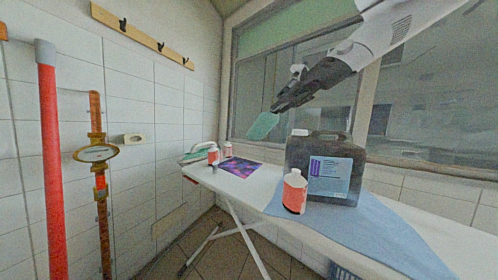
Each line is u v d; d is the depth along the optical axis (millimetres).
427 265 157
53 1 291
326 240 188
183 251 623
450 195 337
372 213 253
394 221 233
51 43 284
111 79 391
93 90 333
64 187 334
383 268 153
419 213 259
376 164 403
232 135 917
